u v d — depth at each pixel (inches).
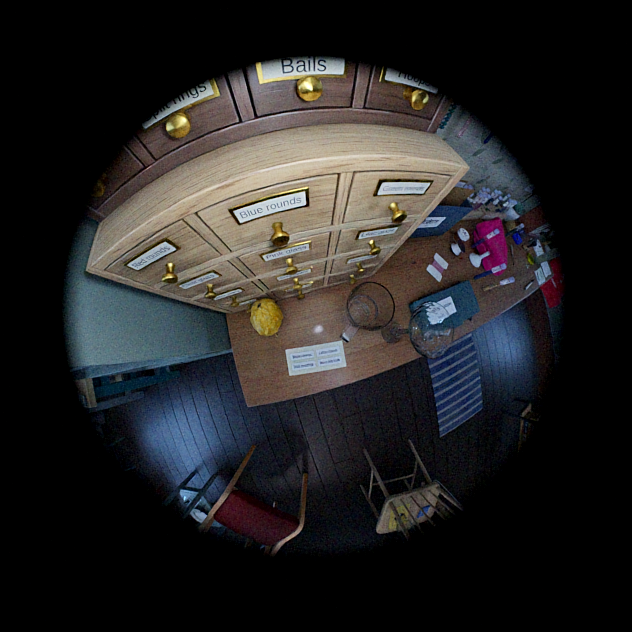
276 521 18.12
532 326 42.70
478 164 9.26
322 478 35.64
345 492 34.35
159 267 4.18
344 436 38.40
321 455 37.28
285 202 3.65
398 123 2.93
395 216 4.51
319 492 34.51
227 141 2.76
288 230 4.93
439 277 13.33
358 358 12.20
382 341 12.42
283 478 35.61
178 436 37.20
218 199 2.90
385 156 2.74
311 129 2.92
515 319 43.62
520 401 34.32
